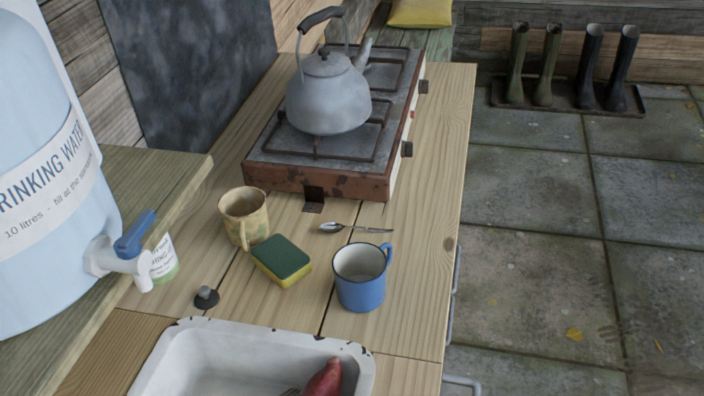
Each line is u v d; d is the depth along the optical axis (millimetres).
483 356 1782
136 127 969
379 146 1067
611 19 2893
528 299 1953
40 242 462
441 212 1033
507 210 2325
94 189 520
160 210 628
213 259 965
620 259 2080
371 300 839
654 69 3011
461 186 1091
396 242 977
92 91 847
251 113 1349
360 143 1078
